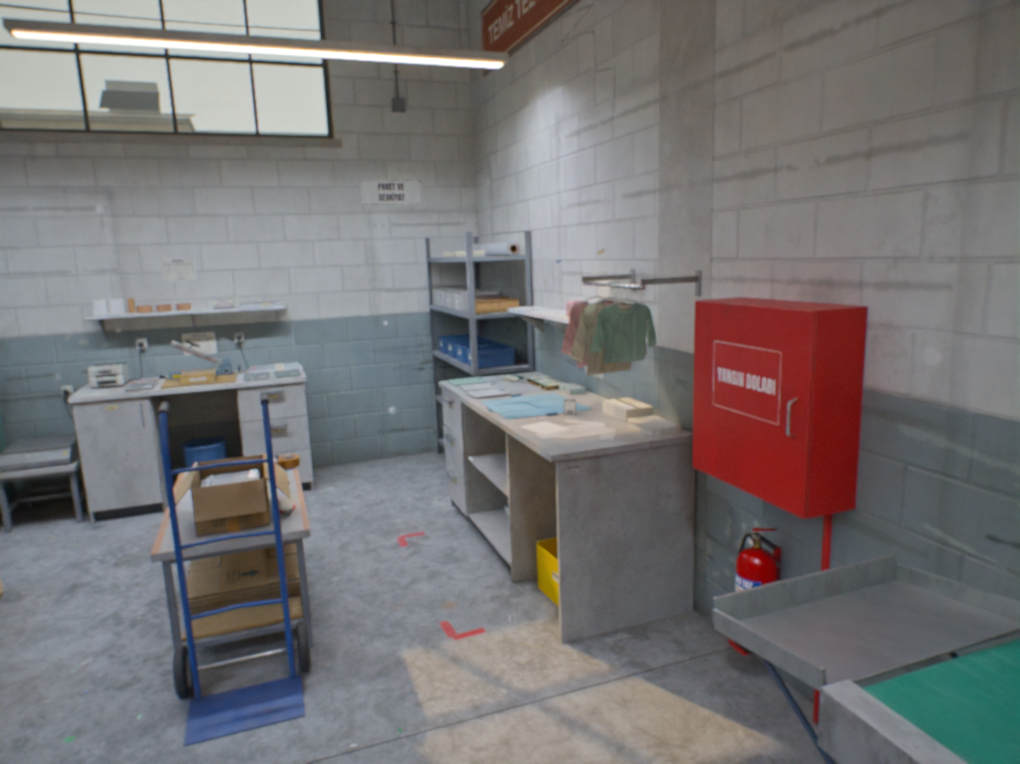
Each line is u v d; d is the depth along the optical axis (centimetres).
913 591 183.7
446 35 540.0
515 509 346.5
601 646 293.2
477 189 563.1
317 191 525.6
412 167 547.3
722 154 270.4
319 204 527.6
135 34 338.1
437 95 545.0
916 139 191.9
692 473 306.0
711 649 288.3
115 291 489.4
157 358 505.8
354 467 555.6
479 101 537.4
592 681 269.7
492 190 528.9
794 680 261.0
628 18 324.8
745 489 242.9
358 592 347.8
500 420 339.0
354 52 376.4
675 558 310.4
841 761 133.3
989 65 171.5
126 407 448.2
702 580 311.6
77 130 473.3
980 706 131.3
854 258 216.0
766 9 240.8
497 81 496.1
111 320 491.5
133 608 339.4
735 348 240.5
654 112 311.9
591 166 373.8
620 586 302.3
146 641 309.2
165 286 500.0
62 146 464.5
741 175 261.2
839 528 232.3
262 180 510.9
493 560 378.8
